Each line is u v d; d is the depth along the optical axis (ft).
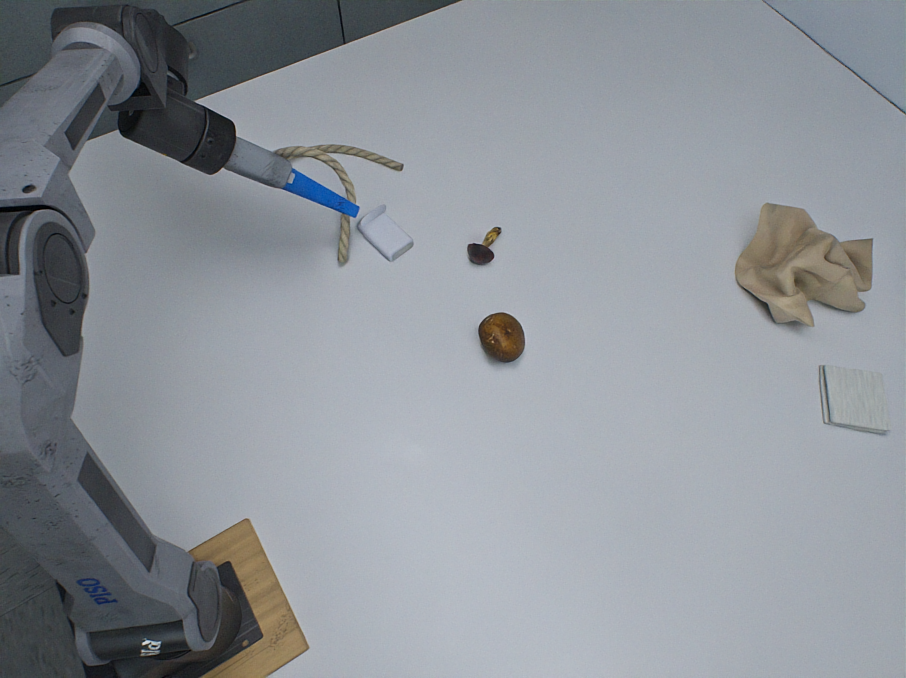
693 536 2.119
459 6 3.328
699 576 2.062
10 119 1.182
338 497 2.139
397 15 4.781
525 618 1.987
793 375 2.406
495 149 2.878
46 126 1.179
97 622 1.418
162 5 3.786
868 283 2.504
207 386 2.306
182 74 1.898
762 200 2.794
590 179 2.816
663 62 3.182
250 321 2.434
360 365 2.365
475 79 3.082
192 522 2.086
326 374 2.343
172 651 1.520
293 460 2.192
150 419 2.242
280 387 2.314
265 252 2.581
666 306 2.527
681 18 3.343
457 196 2.747
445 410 2.294
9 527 1.129
